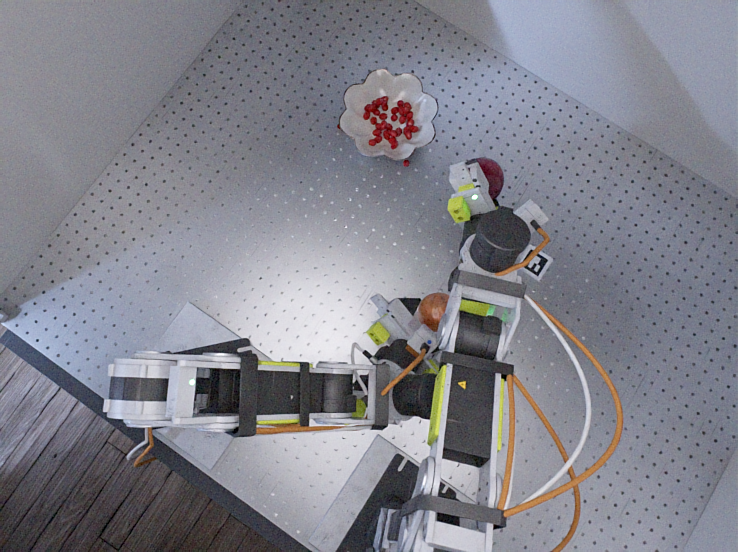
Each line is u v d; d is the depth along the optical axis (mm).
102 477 1804
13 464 1806
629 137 1090
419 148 1078
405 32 1124
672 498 965
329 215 1049
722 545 877
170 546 1769
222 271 1024
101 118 964
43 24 749
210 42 1112
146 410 561
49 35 768
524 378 998
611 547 948
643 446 980
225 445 950
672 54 876
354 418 705
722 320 1025
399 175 1066
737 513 889
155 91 1052
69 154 946
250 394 588
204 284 1019
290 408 643
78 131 932
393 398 725
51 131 878
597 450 977
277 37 1116
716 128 951
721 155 998
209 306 1012
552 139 1087
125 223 1038
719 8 766
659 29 851
